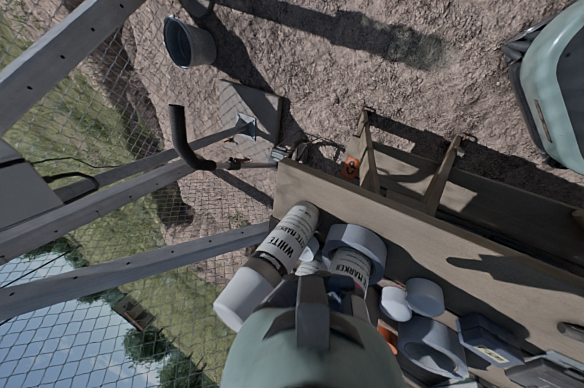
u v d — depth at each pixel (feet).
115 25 3.143
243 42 3.458
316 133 3.667
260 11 3.069
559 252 1.964
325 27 2.764
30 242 3.291
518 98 2.008
